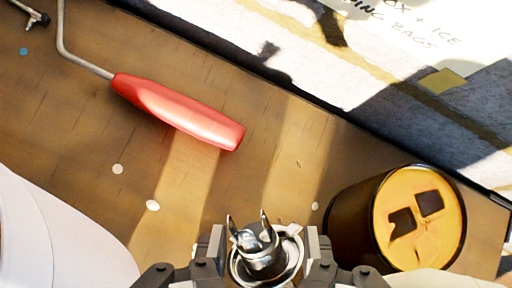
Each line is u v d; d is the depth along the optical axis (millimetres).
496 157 442
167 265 246
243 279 283
